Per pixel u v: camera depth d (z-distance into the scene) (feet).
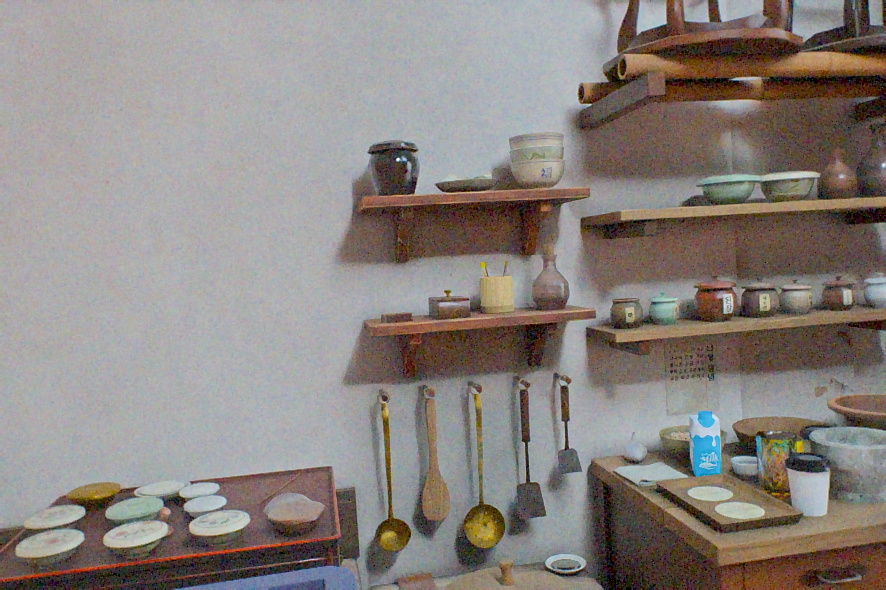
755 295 6.043
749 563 4.389
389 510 5.843
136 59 5.486
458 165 5.973
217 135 5.617
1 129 5.338
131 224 5.531
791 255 6.624
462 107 5.958
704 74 5.128
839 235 6.706
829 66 5.265
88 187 5.464
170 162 5.563
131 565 4.019
